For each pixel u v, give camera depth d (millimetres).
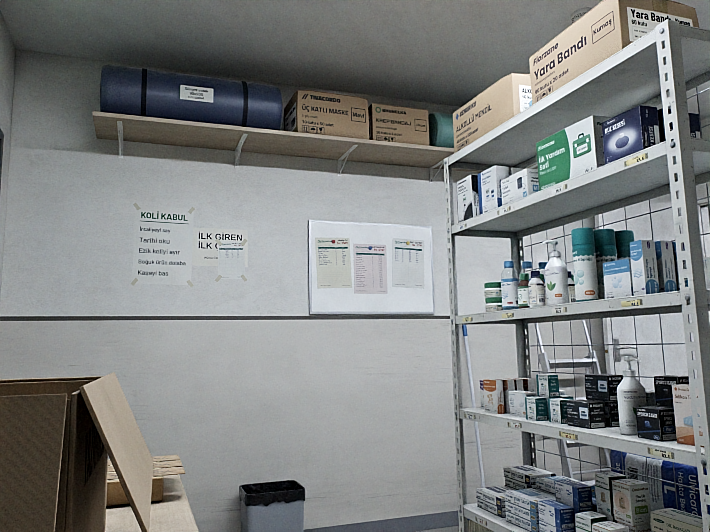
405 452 3537
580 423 1716
